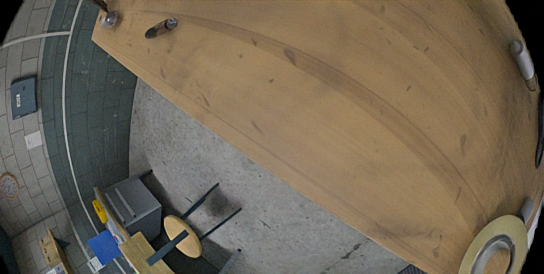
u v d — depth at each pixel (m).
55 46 0.437
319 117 0.063
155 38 0.086
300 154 0.070
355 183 0.064
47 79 0.507
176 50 0.081
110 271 1.010
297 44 0.059
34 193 0.581
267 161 0.076
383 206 0.061
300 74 0.062
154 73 0.092
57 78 0.611
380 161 0.058
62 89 0.712
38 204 0.636
